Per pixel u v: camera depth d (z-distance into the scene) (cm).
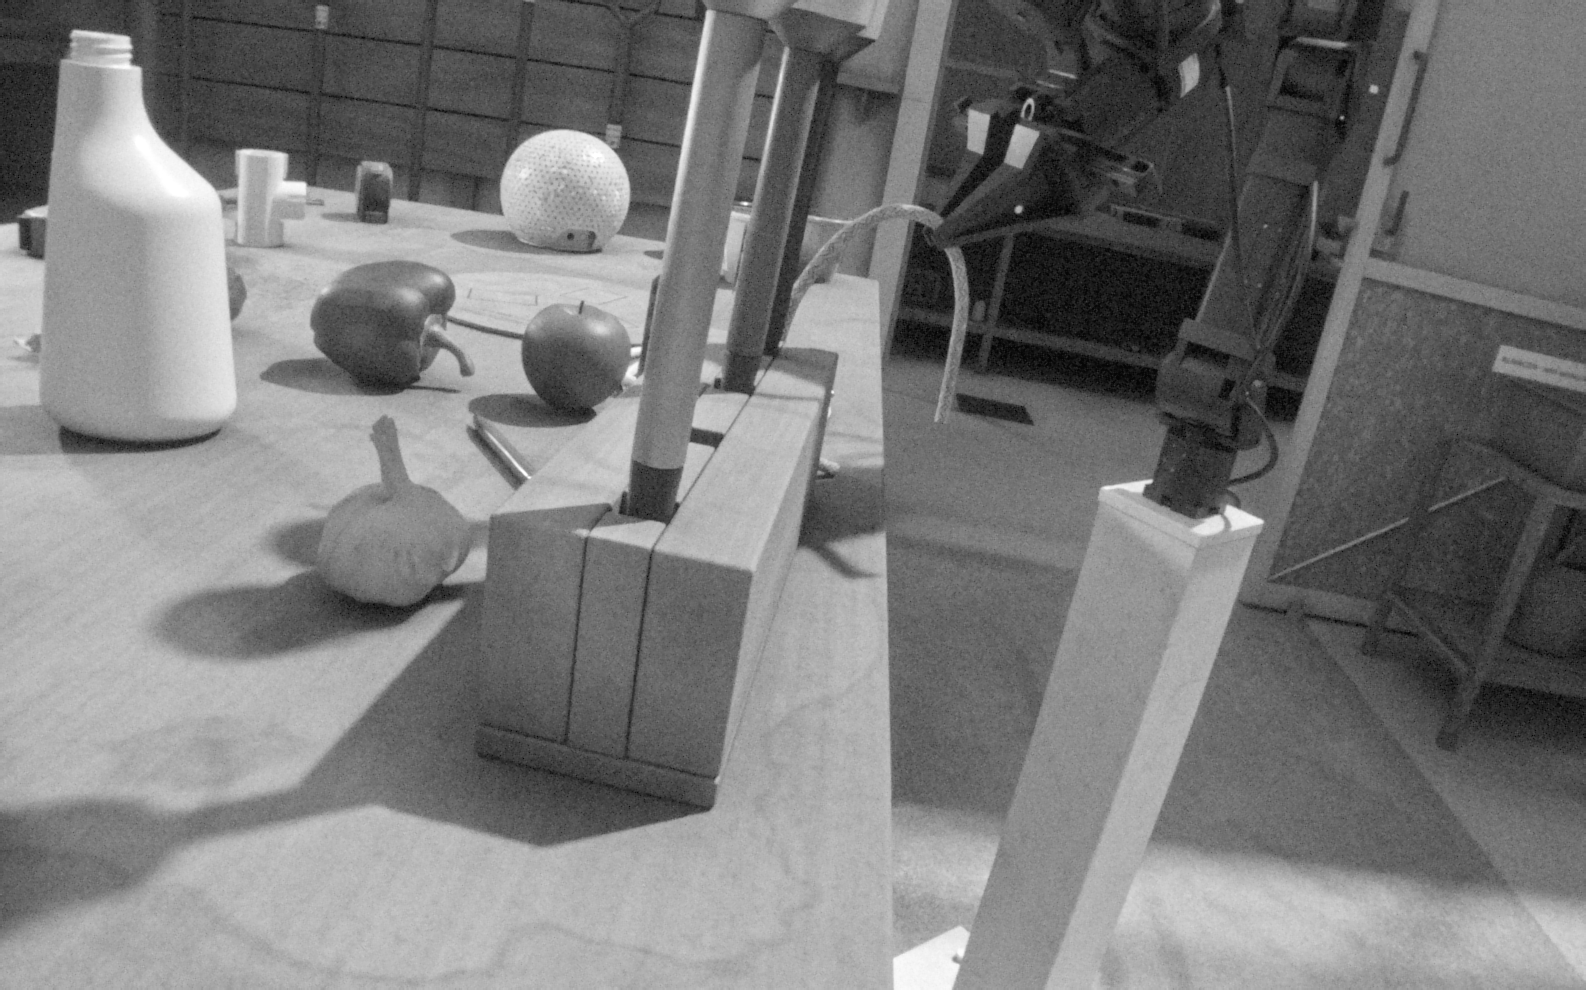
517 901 28.9
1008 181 57.8
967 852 171.4
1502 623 217.8
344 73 257.6
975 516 320.3
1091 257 556.7
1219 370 82.2
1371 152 254.8
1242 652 261.4
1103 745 92.7
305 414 60.9
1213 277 83.5
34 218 83.3
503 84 256.8
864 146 261.3
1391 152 246.7
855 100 257.7
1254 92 522.9
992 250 559.0
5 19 225.4
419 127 247.0
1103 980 147.7
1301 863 181.1
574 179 119.1
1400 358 264.9
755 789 35.8
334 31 254.2
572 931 28.2
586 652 32.8
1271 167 81.1
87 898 25.5
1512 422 235.2
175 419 52.1
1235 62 518.7
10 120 270.0
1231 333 81.1
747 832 33.6
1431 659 276.7
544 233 121.6
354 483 53.1
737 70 28.4
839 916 30.6
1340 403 270.0
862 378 91.0
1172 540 85.8
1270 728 226.6
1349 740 226.7
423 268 67.7
